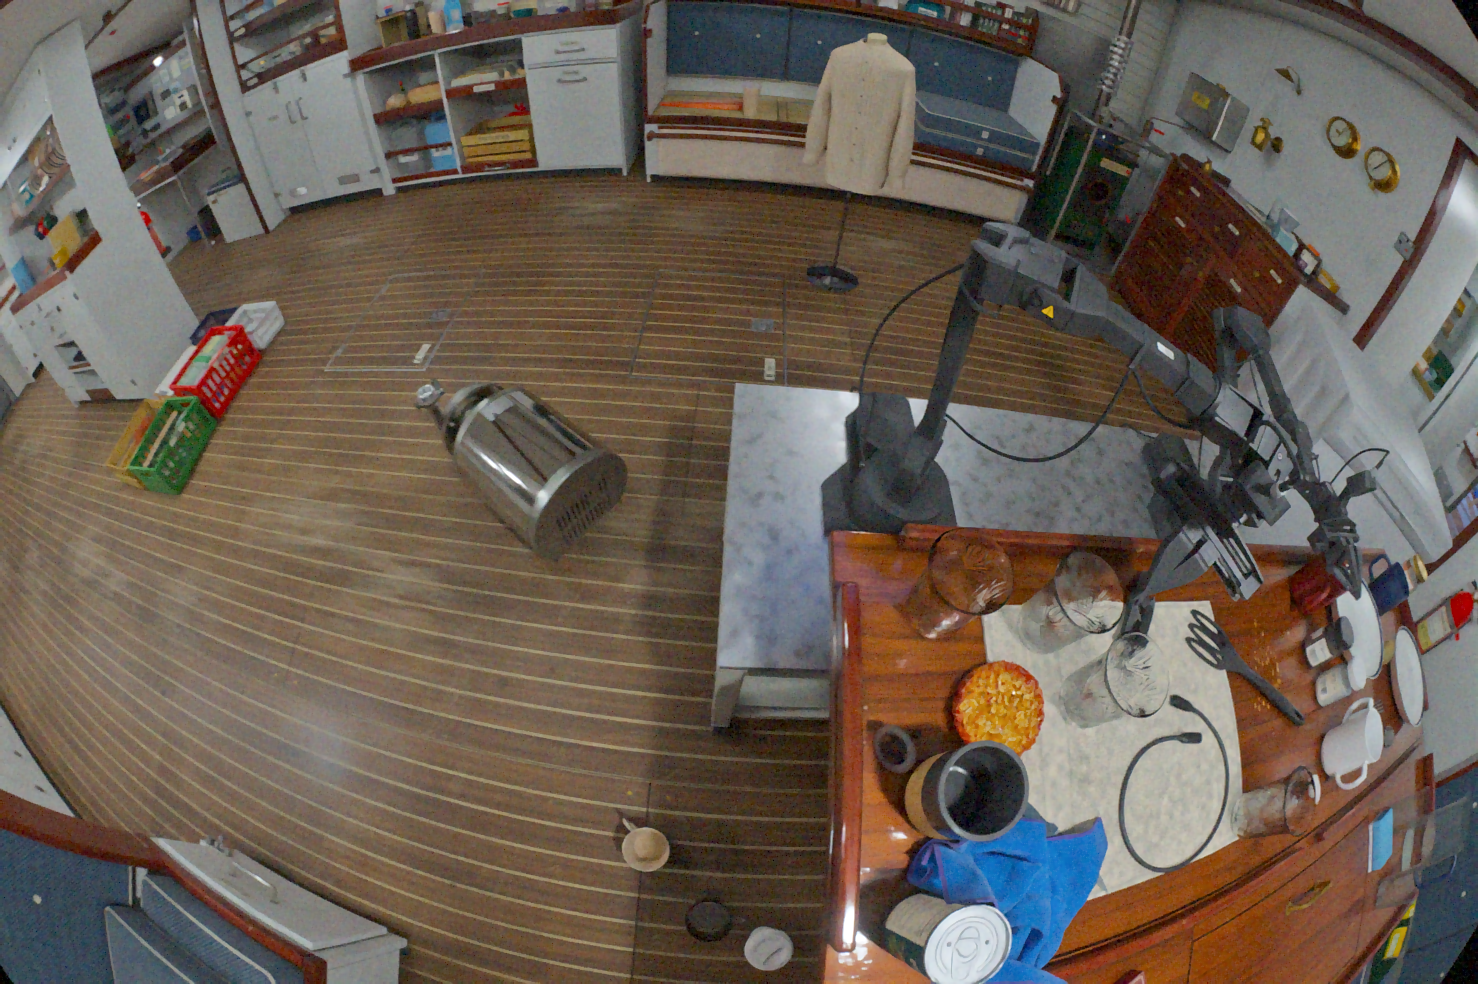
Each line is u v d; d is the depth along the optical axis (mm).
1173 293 1792
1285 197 1237
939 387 546
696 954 813
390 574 1254
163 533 1230
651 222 2247
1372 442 579
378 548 1293
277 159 2163
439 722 1056
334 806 895
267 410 1564
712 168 2345
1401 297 779
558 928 823
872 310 1941
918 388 1715
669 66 2359
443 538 1326
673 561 1329
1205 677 441
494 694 1110
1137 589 494
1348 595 487
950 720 437
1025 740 408
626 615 1243
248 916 461
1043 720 417
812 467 812
